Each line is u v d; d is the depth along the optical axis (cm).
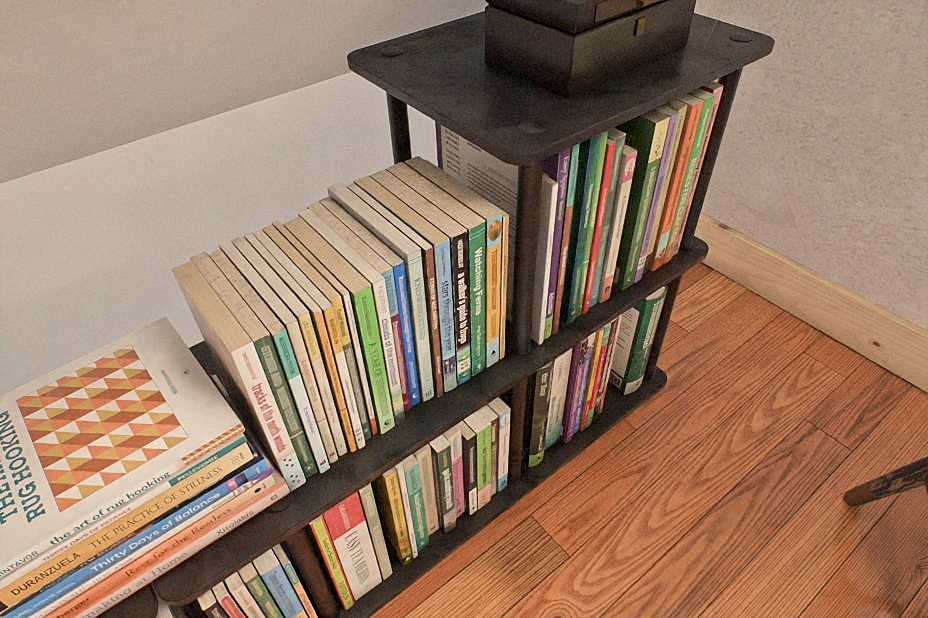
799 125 106.4
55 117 50.7
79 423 52.7
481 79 62.2
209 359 74.5
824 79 99.9
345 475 62.6
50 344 71.6
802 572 86.1
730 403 107.3
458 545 87.3
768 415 105.3
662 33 63.0
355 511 69.2
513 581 86.0
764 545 89.0
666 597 84.0
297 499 60.8
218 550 57.2
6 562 44.1
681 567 86.9
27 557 44.8
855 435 102.0
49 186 62.7
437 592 85.2
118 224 69.1
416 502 78.0
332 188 62.5
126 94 52.6
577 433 100.0
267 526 58.8
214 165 72.5
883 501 93.5
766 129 111.4
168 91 56.2
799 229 115.0
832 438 101.7
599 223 69.0
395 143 74.4
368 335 56.0
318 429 59.7
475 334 67.2
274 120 74.2
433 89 60.8
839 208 107.3
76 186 64.3
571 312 76.3
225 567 56.0
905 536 89.5
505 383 70.8
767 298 125.2
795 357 114.6
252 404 51.8
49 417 53.3
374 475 63.0
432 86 61.3
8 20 35.1
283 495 60.3
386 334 57.5
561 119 55.7
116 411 53.5
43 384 56.0
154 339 59.7
